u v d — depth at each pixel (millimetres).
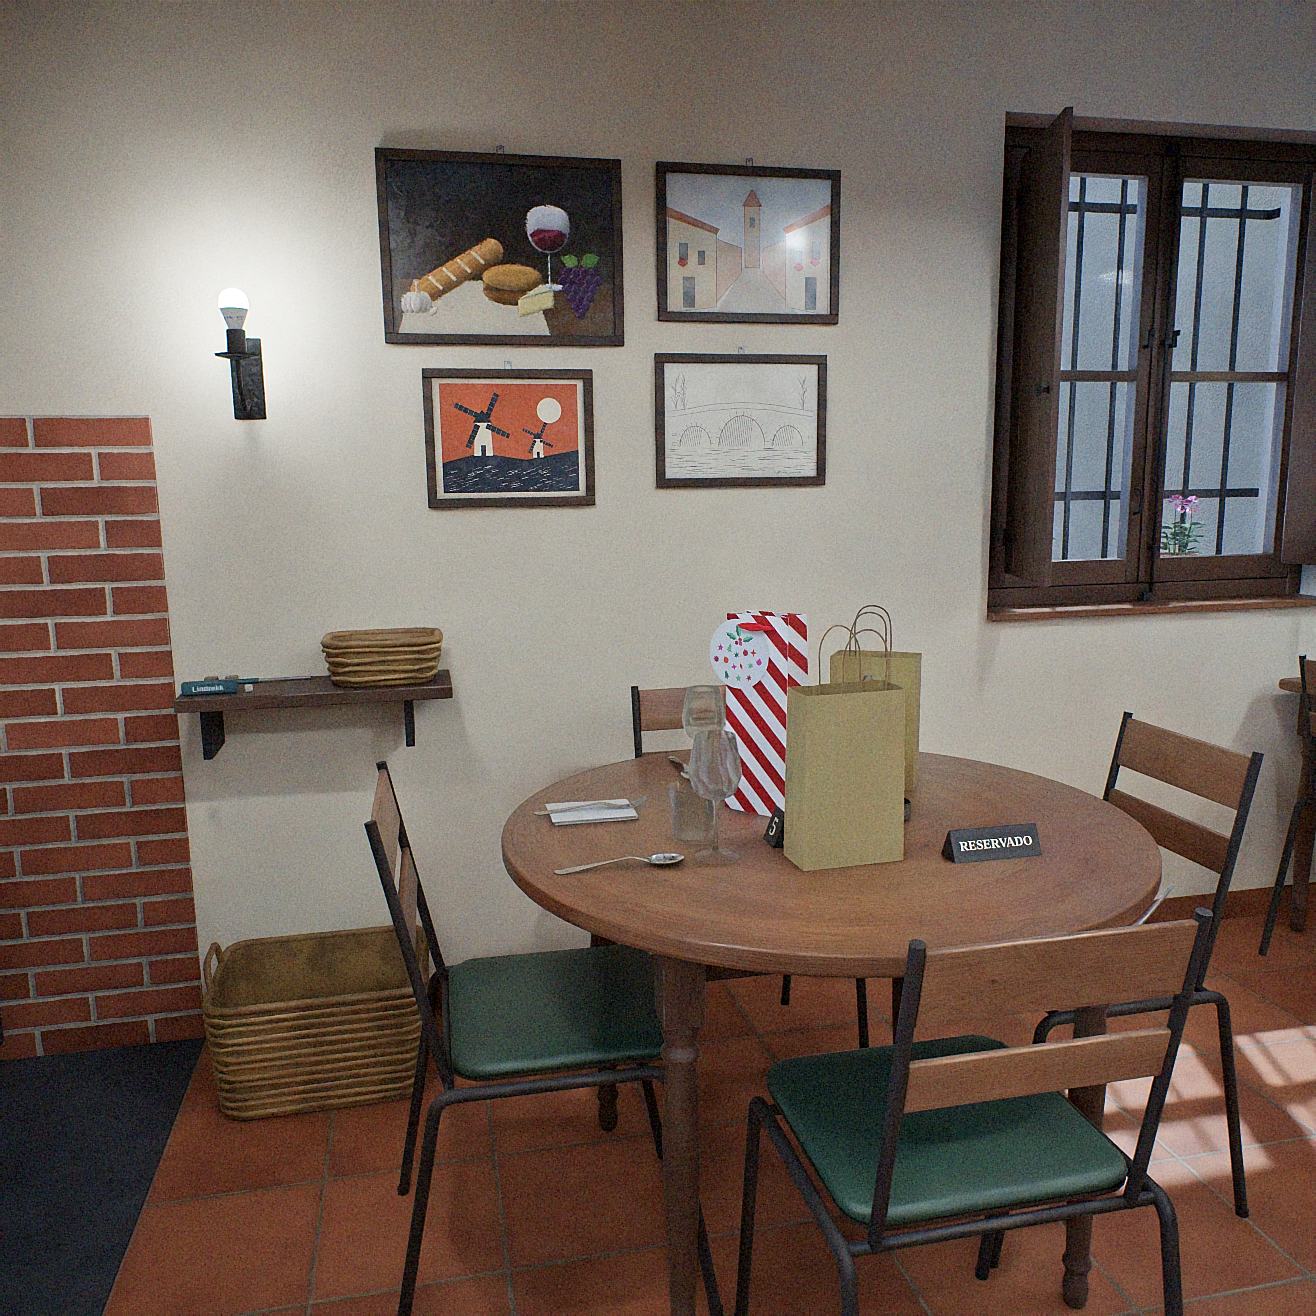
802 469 2766
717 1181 2090
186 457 2456
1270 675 3183
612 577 2712
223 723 2550
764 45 2585
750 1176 1633
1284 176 3044
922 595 2902
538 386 2591
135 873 2554
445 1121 2298
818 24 2604
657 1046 1683
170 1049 2598
